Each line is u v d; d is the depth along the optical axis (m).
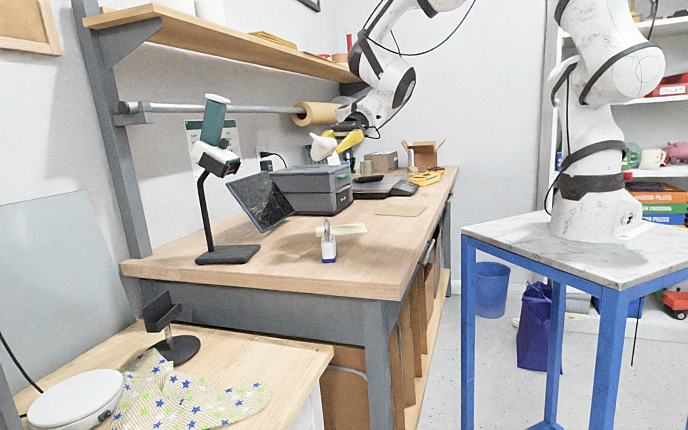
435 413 1.584
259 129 1.622
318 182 1.290
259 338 0.856
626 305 0.616
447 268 2.528
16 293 0.751
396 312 0.941
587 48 0.698
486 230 0.913
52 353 0.791
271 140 1.715
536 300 1.776
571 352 1.913
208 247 0.957
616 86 0.662
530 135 2.233
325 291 0.796
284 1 1.807
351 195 1.461
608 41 0.671
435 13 0.841
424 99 2.376
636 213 0.817
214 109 0.855
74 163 0.891
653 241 0.762
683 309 1.899
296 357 0.775
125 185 0.952
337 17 2.419
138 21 0.832
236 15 1.461
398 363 1.090
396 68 0.890
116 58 0.878
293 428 0.708
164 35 0.969
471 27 2.187
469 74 2.255
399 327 1.208
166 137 1.148
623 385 1.664
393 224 1.159
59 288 0.823
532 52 2.121
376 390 0.857
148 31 0.831
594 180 0.759
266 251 0.991
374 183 1.659
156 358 0.775
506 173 2.331
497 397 1.648
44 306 0.792
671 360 1.801
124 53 0.867
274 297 0.892
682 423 1.447
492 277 2.182
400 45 2.339
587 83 0.713
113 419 0.632
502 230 0.904
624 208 0.780
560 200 0.829
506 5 2.103
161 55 1.126
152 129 1.099
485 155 2.344
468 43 2.214
